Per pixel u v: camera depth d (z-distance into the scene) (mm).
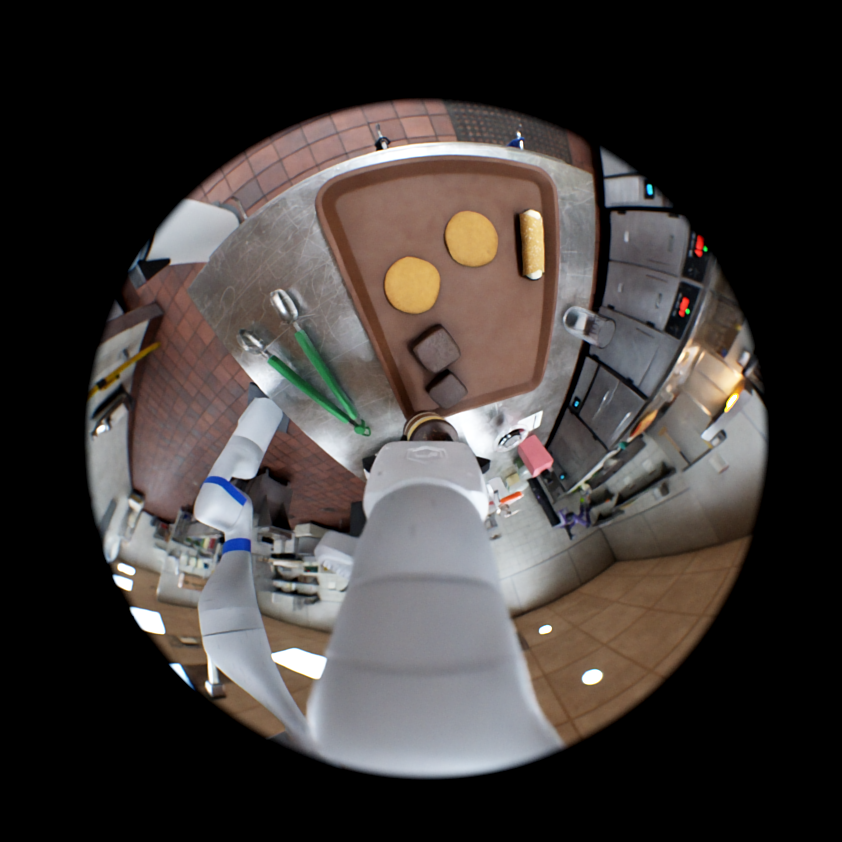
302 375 259
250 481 1503
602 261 595
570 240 134
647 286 359
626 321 660
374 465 141
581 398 1496
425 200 102
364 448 442
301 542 2738
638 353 679
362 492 2487
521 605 1952
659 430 976
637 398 799
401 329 245
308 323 200
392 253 155
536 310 243
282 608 2499
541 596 1931
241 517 196
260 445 287
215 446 1163
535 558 2392
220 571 106
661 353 491
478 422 460
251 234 70
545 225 119
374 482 116
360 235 127
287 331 196
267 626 1688
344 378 288
